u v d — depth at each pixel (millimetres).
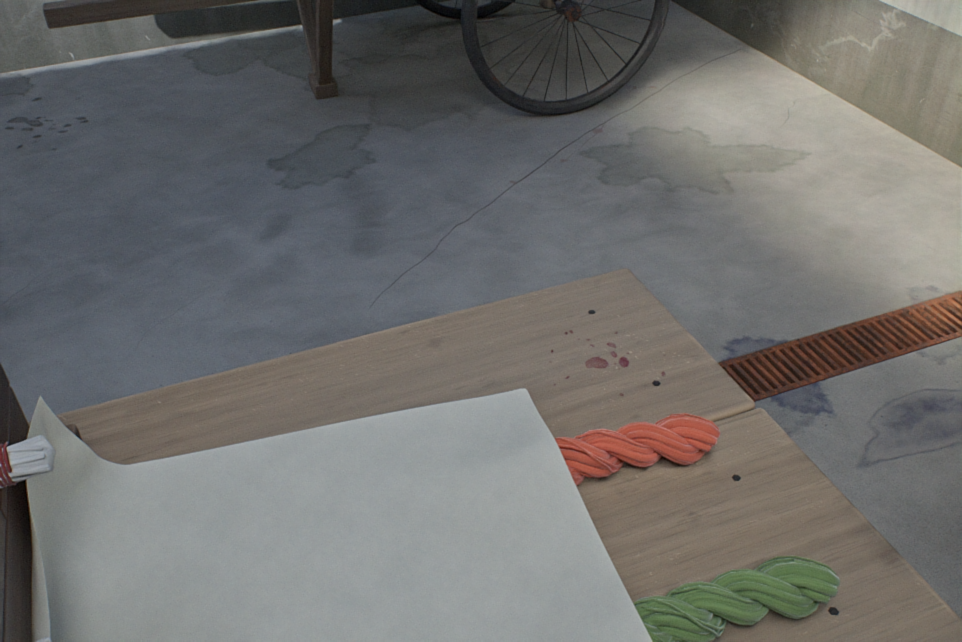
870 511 1459
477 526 484
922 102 2385
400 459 533
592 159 2422
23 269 2098
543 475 491
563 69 2902
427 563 474
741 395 569
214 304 1965
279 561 479
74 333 1901
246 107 2757
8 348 1868
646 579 463
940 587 1343
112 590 469
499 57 2998
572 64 2931
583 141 2505
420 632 443
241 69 2994
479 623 445
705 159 2400
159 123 2690
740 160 2389
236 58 3071
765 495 504
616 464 516
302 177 2399
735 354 1775
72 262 2114
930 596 450
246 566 477
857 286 1936
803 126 2531
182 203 2313
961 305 1883
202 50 3139
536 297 657
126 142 2598
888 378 1705
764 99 2676
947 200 2197
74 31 3050
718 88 2748
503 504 486
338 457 537
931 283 1935
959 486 1493
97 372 1798
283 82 2897
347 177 2390
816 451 1565
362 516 501
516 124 2603
